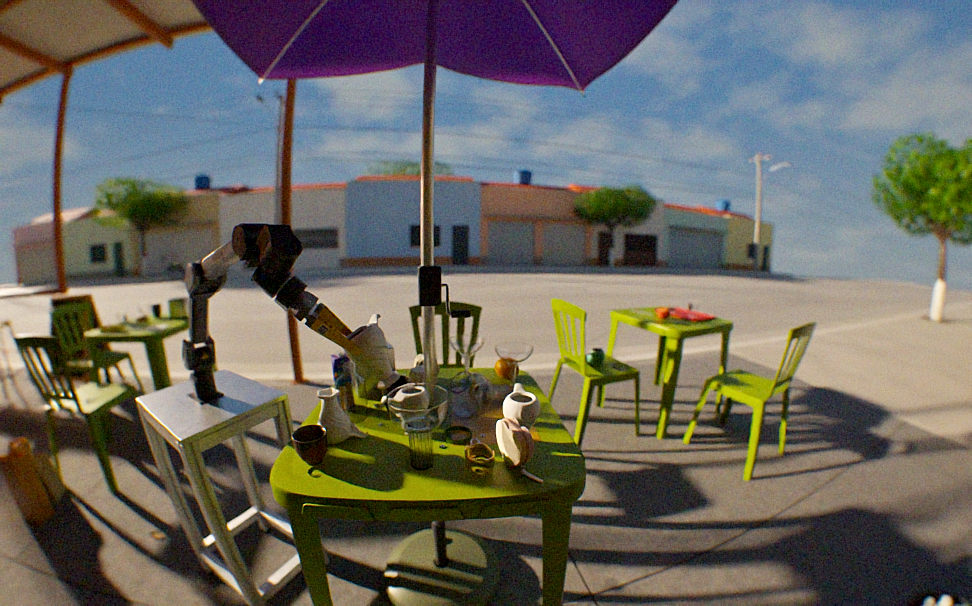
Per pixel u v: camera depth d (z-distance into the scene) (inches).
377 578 38.40
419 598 33.43
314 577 23.51
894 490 37.96
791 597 27.56
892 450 49.24
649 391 101.59
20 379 69.66
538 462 26.30
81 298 71.04
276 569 36.76
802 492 46.67
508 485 23.52
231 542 25.86
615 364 78.77
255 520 45.26
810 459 55.60
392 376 24.92
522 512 22.27
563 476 24.33
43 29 43.72
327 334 20.87
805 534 37.09
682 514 48.68
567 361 82.20
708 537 42.40
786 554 34.72
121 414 67.61
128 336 55.98
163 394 29.96
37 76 58.89
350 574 38.44
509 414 27.51
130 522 36.14
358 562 40.79
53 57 57.23
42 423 51.78
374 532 47.18
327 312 24.66
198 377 29.50
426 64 28.28
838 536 34.08
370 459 26.07
